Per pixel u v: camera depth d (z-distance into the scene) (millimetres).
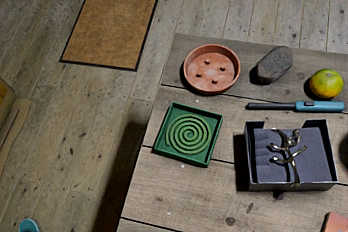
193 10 2085
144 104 1841
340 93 929
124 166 1702
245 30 1978
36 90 1957
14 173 1751
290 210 813
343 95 925
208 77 989
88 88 1924
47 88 1955
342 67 962
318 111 903
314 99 929
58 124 1846
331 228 767
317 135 835
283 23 1971
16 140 1832
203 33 2002
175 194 860
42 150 1789
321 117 905
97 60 1987
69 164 1739
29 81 1990
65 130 1831
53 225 1614
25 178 1732
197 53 1013
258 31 1965
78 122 1838
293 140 841
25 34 2150
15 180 1733
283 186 793
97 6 2170
